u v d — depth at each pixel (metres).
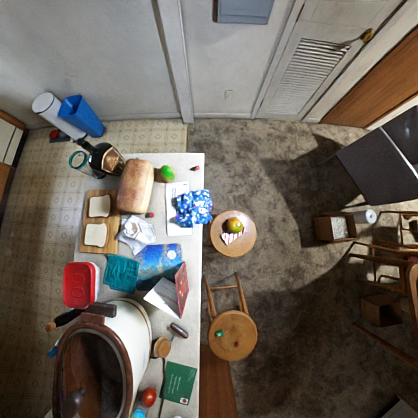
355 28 0.759
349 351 1.176
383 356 1.151
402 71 0.959
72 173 1.614
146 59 1.056
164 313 0.505
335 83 1.151
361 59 0.925
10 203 1.550
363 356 1.159
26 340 1.222
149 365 0.464
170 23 0.760
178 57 0.974
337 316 1.256
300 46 0.918
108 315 0.369
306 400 1.094
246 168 1.589
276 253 1.402
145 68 1.131
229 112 1.644
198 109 1.611
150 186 0.556
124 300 0.472
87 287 0.456
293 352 1.201
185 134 1.690
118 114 1.663
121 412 0.279
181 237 0.561
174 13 0.710
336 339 1.208
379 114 1.421
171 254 0.545
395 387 1.096
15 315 1.274
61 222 1.493
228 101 1.488
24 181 1.609
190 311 0.506
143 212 0.538
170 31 0.804
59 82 1.168
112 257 0.538
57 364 0.301
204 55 1.036
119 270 0.533
